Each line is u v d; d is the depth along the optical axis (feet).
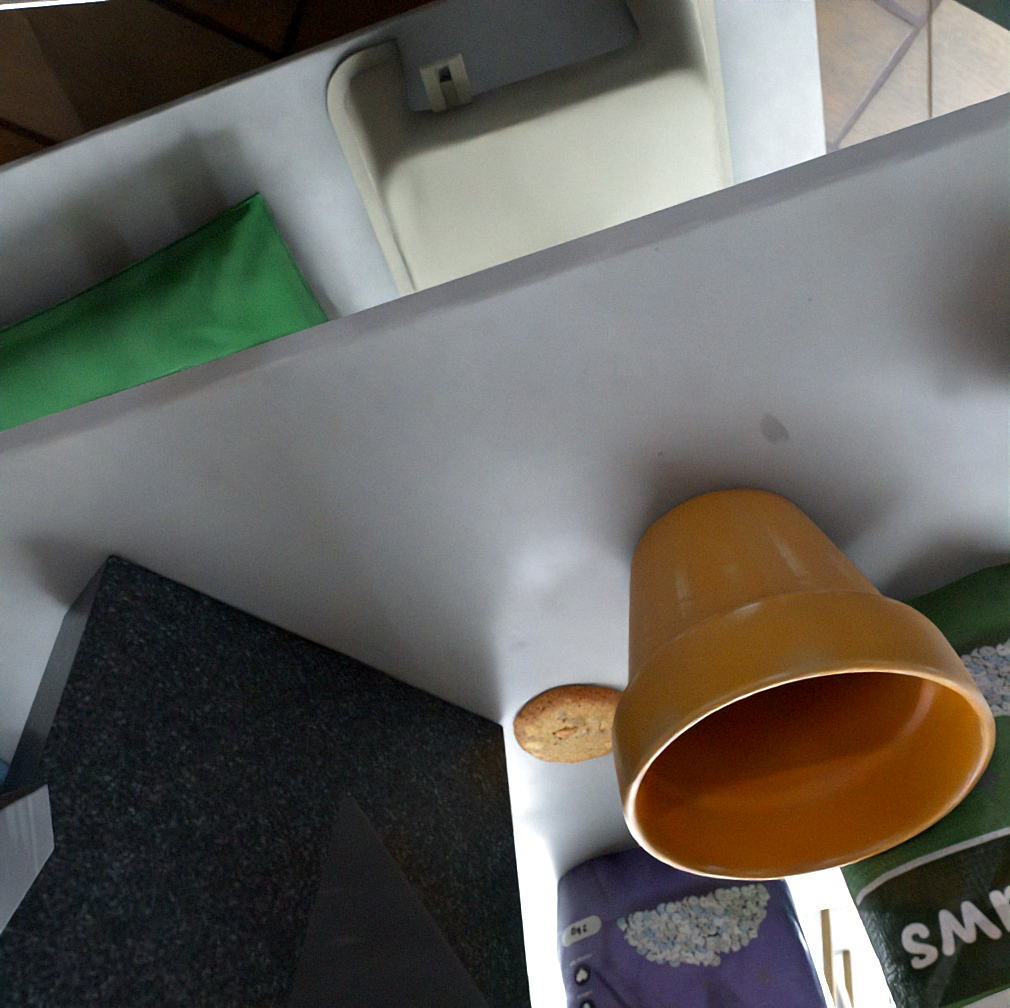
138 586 1.355
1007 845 1.251
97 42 2.968
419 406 1.247
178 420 1.228
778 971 1.772
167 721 1.243
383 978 0.274
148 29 2.956
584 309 1.173
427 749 1.543
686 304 1.181
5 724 1.602
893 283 1.188
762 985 1.757
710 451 1.342
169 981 1.033
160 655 1.304
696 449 1.337
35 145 3.155
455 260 2.477
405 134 2.334
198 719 1.278
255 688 1.381
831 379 1.278
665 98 2.251
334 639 1.533
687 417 1.298
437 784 1.507
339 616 1.499
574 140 2.298
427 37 2.564
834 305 1.201
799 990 1.752
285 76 2.598
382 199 2.368
